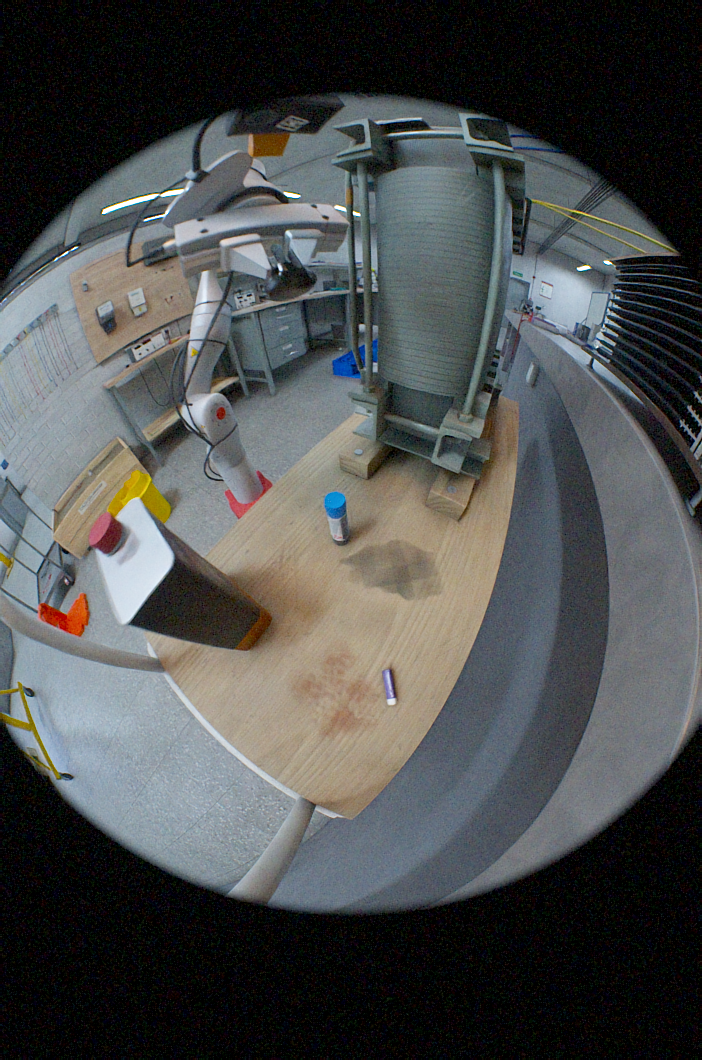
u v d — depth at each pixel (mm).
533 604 323
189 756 392
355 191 1965
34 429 501
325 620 266
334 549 327
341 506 258
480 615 254
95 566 906
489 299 133
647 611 58
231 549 332
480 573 289
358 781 135
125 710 437
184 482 1307
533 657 240
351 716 192
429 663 225
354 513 364
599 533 209
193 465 1408
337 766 150
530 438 669
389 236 124
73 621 626
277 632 257
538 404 640
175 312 1167
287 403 1822
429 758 281
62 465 841
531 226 1623
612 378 242
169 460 1484
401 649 239
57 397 617
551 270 2954
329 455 453
